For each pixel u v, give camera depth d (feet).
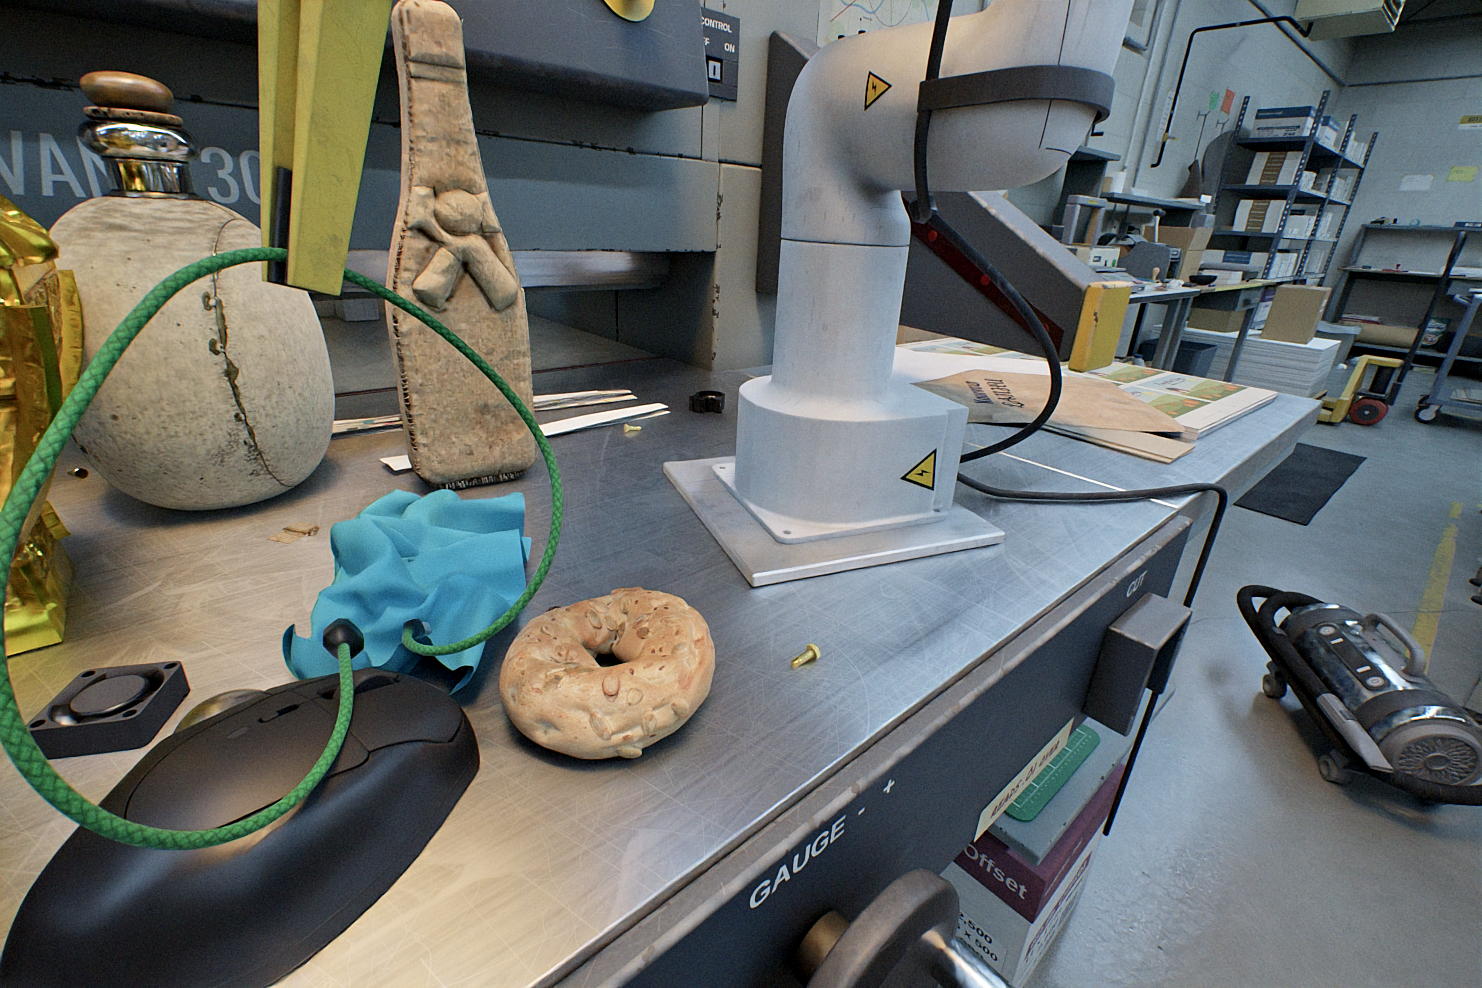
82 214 1.159
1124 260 11.226
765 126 2.574
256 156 1.613
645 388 2.506
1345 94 21.966
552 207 2.135
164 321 1.167
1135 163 13.216
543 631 0.906
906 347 3.386
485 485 1.580
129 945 0.511
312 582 1.152
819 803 0.786
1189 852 4.153
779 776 0.805
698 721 0.885
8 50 1.315
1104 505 1.656
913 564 1.321
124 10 1.286
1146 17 11.649
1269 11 15.244
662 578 1.223
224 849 0.547
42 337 0.783
